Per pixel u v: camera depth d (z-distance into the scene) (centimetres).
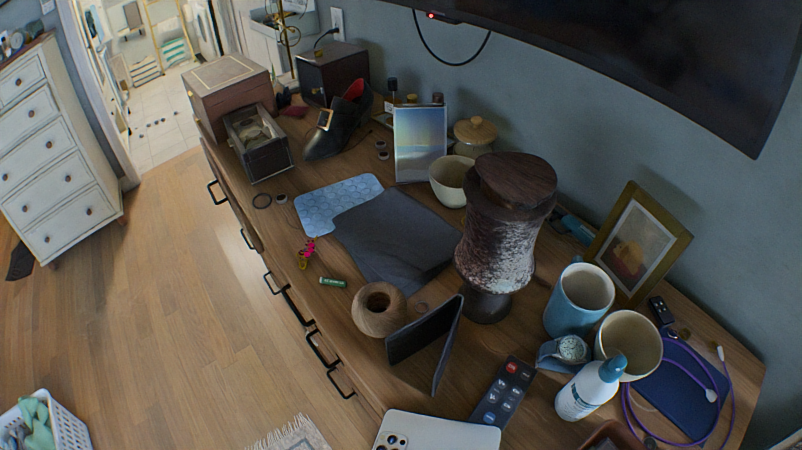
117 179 199.4
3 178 108.5
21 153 114.8
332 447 110.3
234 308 150.0
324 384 127.3
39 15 107.2
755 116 23.3
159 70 385.5
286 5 125.5
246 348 136.6
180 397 118.7
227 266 166.6
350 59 87.8
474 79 74.7
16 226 127.1
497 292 43.2
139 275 161.2
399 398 43.9
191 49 381.9
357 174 75.9
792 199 31.8
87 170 151.3
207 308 149.4
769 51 18.8
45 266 162.2
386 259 59.4
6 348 115.8
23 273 155.7
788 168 31.1
